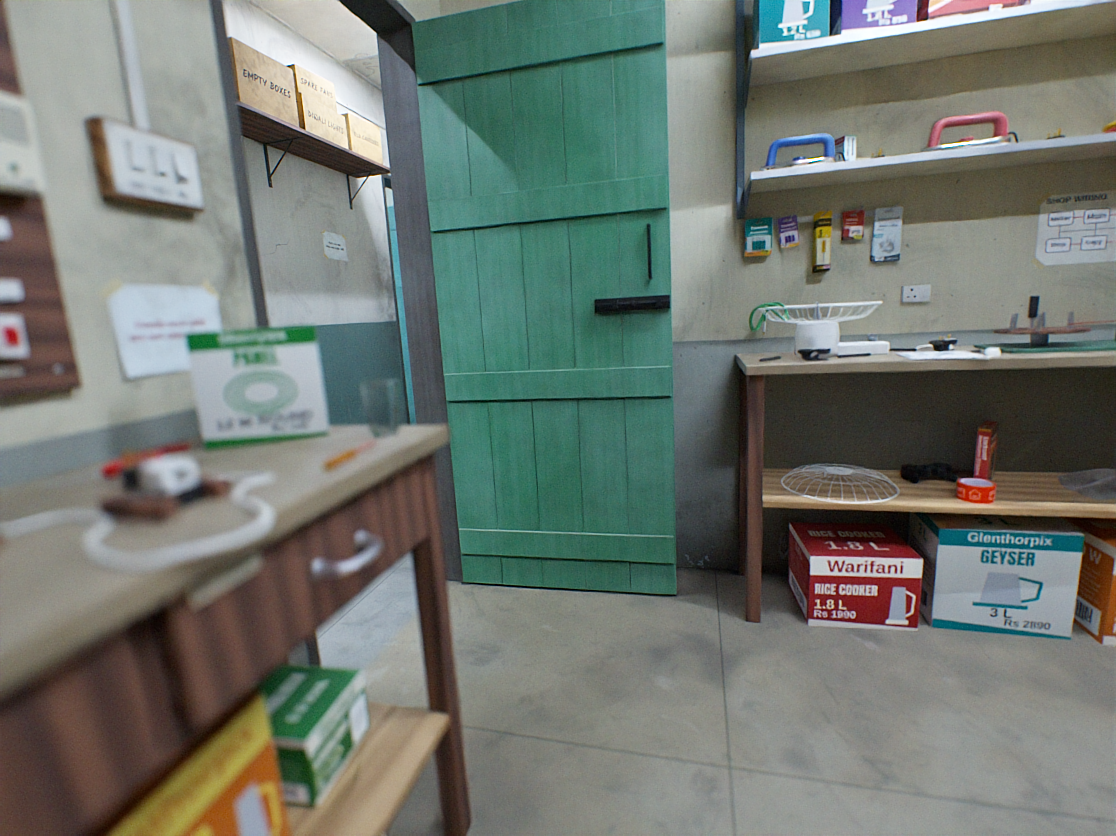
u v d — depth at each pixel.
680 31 1.820
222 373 0.866
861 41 1.512
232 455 0.830
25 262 0.733
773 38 1.572
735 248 1.905
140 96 0.897
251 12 2.570
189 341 0.842
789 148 1.803
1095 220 1.623
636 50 1.640
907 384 1.845
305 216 2.932
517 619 1.873
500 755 1.292
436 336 1.991
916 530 1.807
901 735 1.273
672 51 1.838
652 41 1.613
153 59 0.932
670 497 1.882
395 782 0.875
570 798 1.165
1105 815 1.040
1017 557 1.572
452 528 2.129
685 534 2.151
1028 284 1.701
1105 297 1.655
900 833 1.039
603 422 1.885
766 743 1.278
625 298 1.772
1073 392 1.724
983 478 1.686
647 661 1.607
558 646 1.706
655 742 1.303
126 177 0.856
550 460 1.956
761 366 1.583
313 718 0.862
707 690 1.469
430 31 1.766
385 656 1.707
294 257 2.849
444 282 1.919
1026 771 1.152
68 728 0.391
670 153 1.901
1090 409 1.720
